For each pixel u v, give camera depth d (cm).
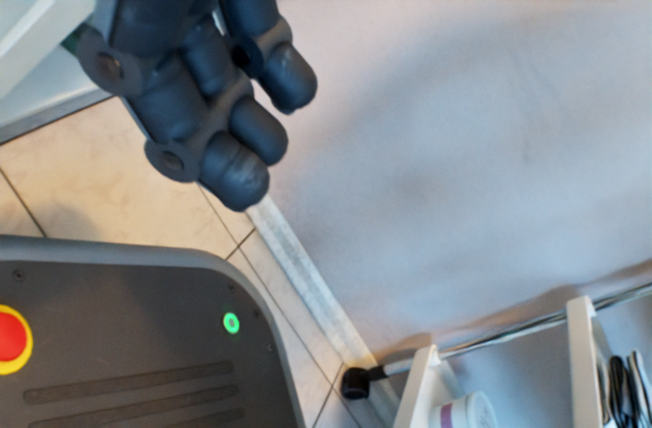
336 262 110.3
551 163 89.0
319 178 104.1
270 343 60.1
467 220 97.9
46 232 72.4
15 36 32.7
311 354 109.3
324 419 104.5
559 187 90.1
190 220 96.2
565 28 80.1
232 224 105.0
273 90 16.5
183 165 13.6
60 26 35.7
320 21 92.2
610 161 85.6
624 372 77.5
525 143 89.2
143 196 89.4
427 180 97.3
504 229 96.2
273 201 109.1
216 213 102.7
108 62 11.7
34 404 37.0
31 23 32.0
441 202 98.1
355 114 96.8
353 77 94.3
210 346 52.9
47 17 32.6
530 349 103.9
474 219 97.3
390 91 93.2
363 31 90.5
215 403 50.5
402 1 86.6
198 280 55.0
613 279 93.1
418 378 95.5
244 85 15.7
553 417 108.4
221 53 14.6
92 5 35.7
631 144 83.4
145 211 88.5
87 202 79.8
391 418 120.1
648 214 86.7
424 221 100.6
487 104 88.7
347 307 113.8
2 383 35.7
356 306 112.9
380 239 105.0
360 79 94.0
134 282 48.5
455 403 94.2
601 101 82.5
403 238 103.4
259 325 59.8
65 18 34.8
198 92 13.3
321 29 92.7
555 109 85.4
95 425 40.0
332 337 115.4
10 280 39.2
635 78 79.4
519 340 103.9
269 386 57.3
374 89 93.9
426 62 89.3
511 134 89.4
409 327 110.8
